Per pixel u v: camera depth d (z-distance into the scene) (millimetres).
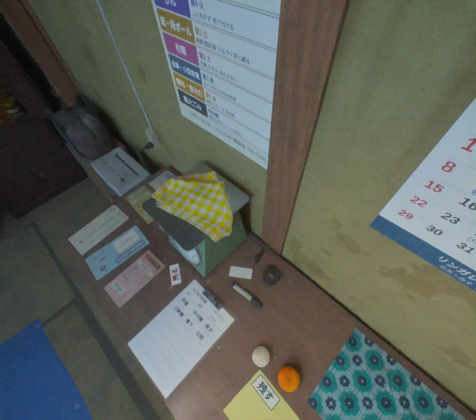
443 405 671
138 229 1027
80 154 1465
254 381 717
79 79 1472
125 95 1070
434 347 619
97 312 1542
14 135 1654
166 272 918
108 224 1048
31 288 1647
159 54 666
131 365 1374
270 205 737
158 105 886
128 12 644
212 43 496
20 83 1425
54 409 1275
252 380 720
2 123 1621
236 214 768
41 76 1705
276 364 741
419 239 437
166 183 798
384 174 408
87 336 1467
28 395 1312
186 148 956
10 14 1251
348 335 776
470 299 445
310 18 325
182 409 690
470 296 441
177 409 691
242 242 975
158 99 854
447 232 390
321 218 614
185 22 513
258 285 877
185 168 1118
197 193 748
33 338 1471
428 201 379
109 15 725
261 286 874
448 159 322
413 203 399
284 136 504
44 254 1786
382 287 615
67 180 2094
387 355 741
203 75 583
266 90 472
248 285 878
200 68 574
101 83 1208
